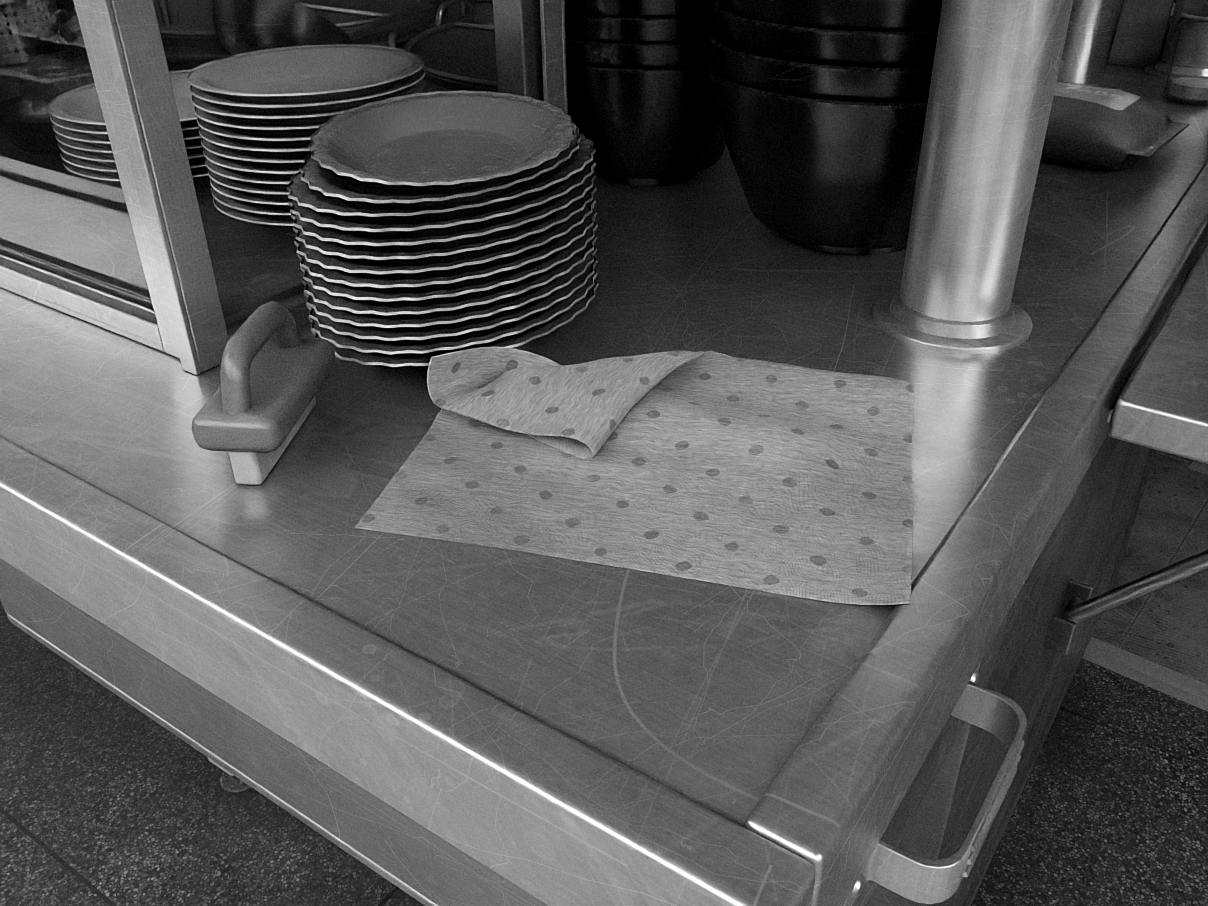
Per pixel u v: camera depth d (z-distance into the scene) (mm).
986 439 424
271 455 411
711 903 249
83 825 1297
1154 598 1619
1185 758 1356
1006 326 499
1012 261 483
